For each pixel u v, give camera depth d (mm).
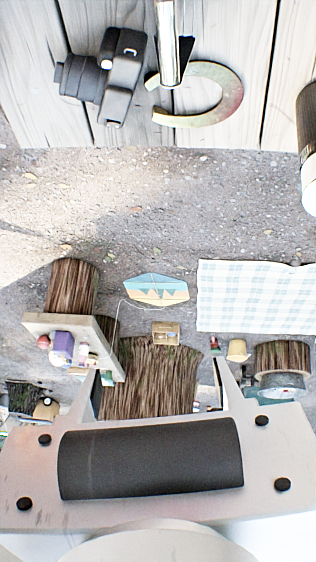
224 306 3204
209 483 153
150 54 538
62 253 2699
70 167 1960
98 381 267
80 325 2496
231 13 472
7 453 183
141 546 116
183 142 685
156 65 554
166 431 166
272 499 145
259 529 141
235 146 682
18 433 196
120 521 143
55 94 609
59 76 534
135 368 3885
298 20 469
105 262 2746
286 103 591
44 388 6521
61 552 145
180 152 1823
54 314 2535
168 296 3122
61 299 2619
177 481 153
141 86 589
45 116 650
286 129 637
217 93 589
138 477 154
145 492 153
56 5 479
